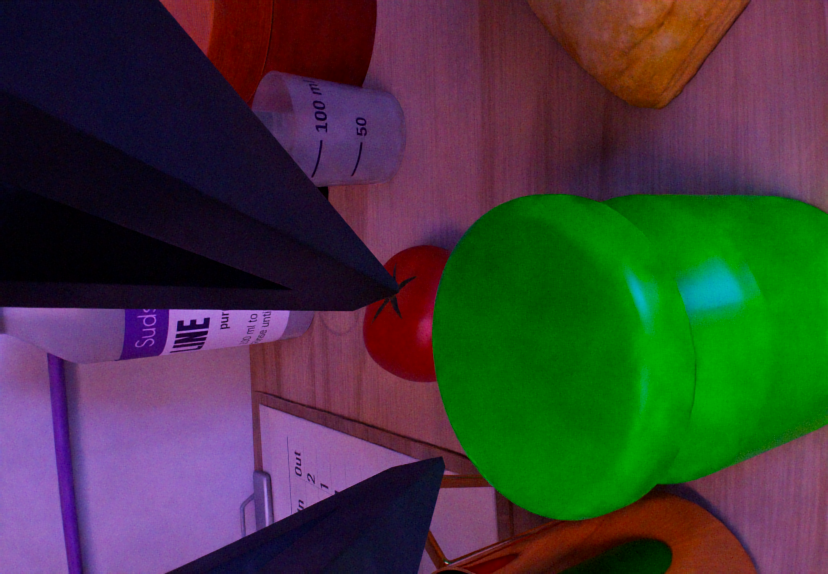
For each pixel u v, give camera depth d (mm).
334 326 468
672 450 140
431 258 305
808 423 181
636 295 135
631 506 238
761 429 161
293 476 528
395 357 303
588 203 152
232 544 85
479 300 171
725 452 161
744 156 224
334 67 397
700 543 222
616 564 206
